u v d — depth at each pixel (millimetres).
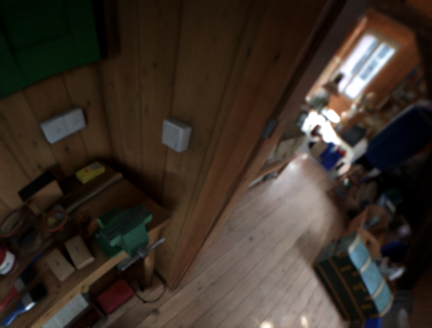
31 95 242
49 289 529
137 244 469
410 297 1006
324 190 1697
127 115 381
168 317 1398
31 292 513
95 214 569
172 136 318
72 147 489
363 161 1345
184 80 193
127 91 293
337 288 1283
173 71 185
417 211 1236
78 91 300
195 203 519
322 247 1518
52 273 537
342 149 1545
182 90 216
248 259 1474
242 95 152
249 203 1581
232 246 1493
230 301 1415
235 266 1462
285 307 1406
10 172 410
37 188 460
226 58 120
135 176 662
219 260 1470
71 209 559
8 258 484
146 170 573
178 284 1276
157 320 1395
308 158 1829
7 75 128
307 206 1614
